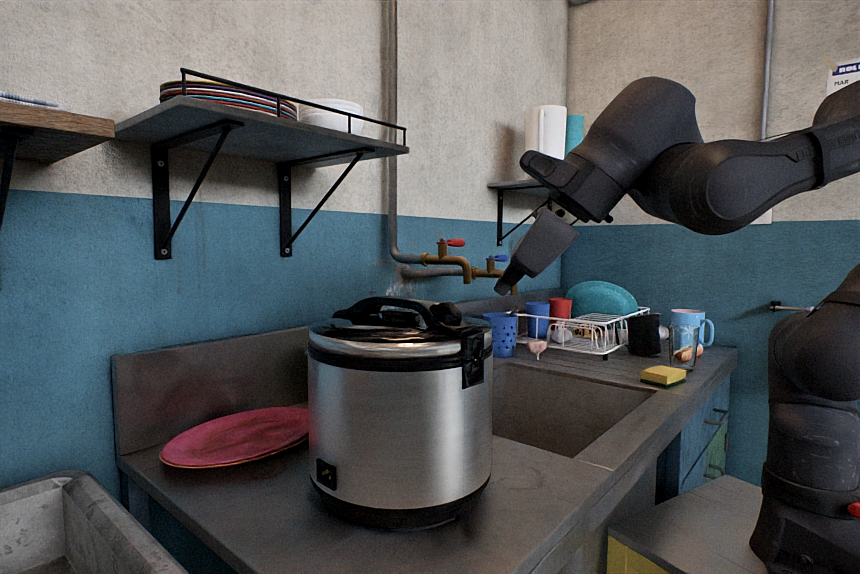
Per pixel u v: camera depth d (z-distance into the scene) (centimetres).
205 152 85.7
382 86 117.1
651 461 86.8
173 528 85.0
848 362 62.5
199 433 80.3
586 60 186.1
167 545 84.4
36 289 68.6
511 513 60.4
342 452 55.7
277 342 96.3
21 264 67.2
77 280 72.3
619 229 181.6
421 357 53.5
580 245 191.8
